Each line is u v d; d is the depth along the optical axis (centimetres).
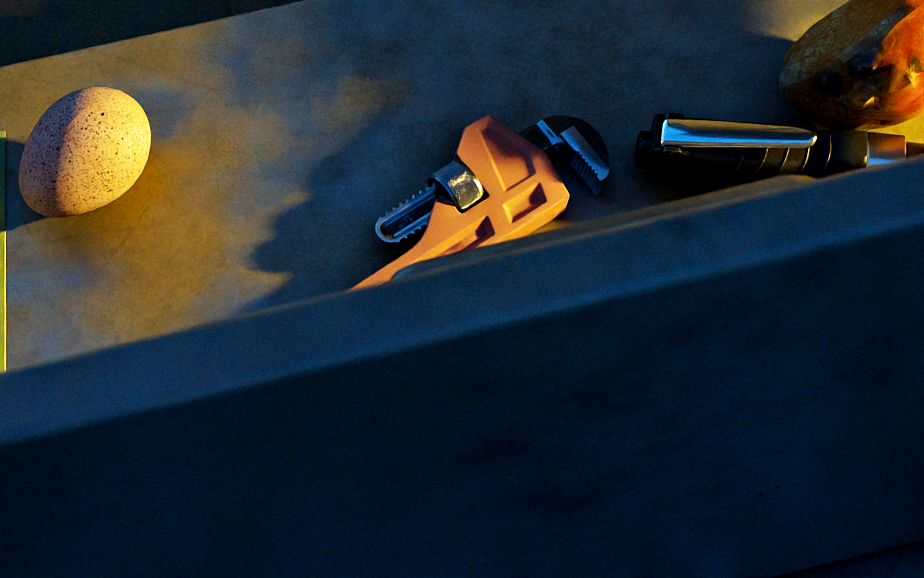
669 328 67.6
